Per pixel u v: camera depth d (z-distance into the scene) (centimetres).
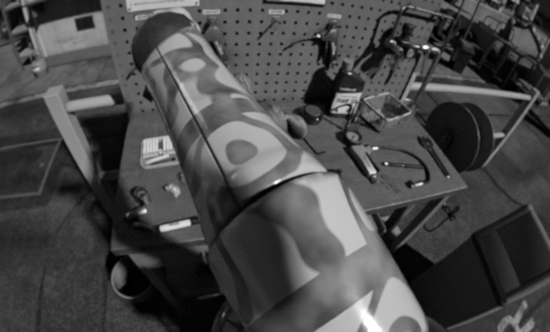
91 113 215.5
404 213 152.8
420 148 97.3
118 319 117.0
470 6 575.4
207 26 73.9
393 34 83.8
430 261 159.8
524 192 216.4
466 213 189.8
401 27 88.4
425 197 81.5
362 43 91.0
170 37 19.5
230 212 10.8
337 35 83.9
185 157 14.1
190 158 13.6
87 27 250.4
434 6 83.0
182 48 18.4
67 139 97.8
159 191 71.5
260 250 9.6
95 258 135.4
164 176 75.0
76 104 89.7
